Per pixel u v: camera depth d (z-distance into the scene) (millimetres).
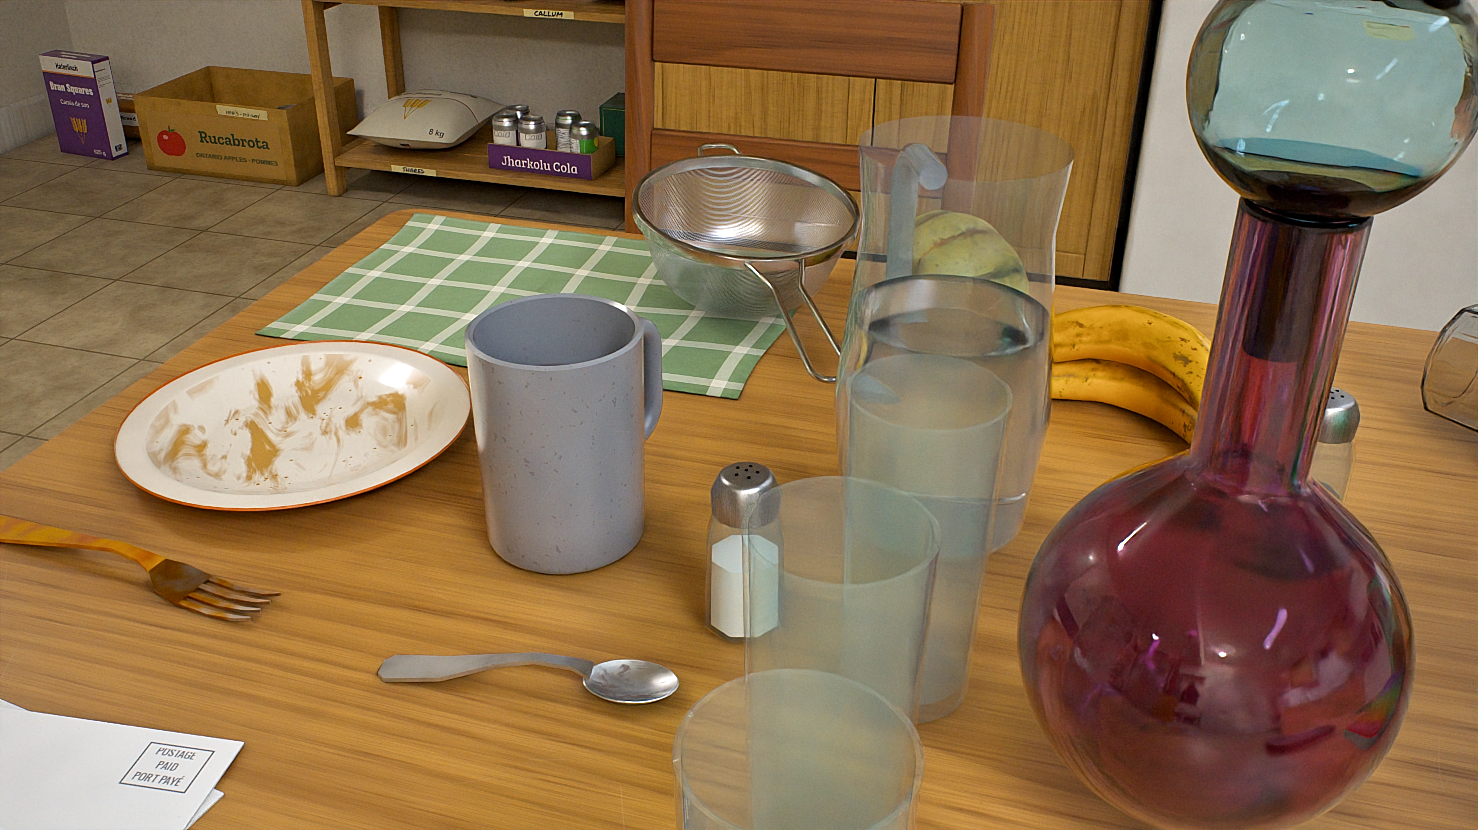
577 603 643
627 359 622
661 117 2719
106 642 612
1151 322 774
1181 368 756
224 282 2827
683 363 866
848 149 1299
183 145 3408
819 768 546
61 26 3748
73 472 744
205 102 3330
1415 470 759
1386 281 2327
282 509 713
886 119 2585
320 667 599
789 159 1317
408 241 1051
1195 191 2353
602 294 964
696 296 962
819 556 679
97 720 566
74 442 773
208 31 3650
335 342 852
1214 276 2413
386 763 546
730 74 2640
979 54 1231
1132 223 2416
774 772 544
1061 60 2444
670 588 654
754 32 1282
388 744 556
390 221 1095
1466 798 532
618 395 625
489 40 3420
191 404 788
